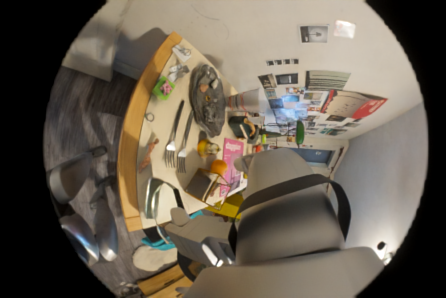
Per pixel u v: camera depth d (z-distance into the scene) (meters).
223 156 0.479
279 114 1.117
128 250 0.341
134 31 0.162
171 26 0.223
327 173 2.028
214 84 0.359
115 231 0.135
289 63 0.418
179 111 0.264
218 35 0.313
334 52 0.234
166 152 0.243
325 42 0.211
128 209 0.138
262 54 0.406
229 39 0.336
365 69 0.192
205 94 0.350
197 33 0.292
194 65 0.286
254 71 0.547
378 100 0.269
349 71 0.278
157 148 0.223
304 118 1.078
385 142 0.425
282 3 0.124
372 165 0.647
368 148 0.770
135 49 0.274
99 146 0.344
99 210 0.140
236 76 0.617
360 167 0.930
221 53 0.427
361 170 0.891
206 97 0.352
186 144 0.306
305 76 0.476
